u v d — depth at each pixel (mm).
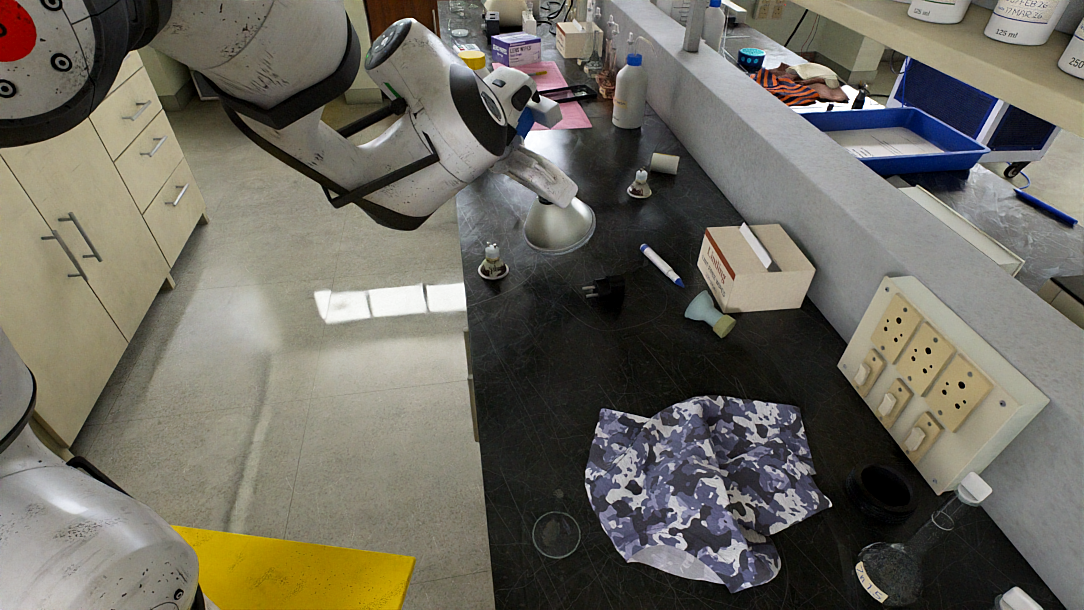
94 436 1642
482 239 975
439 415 1738
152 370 1845
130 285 1857
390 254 2384
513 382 724
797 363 765
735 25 2149
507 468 626
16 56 199
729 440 661
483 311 829
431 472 1584
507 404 696
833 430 680
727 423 680
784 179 907
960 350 566
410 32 546
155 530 342
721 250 838
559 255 944
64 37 211
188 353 1908
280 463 1591
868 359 690
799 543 569
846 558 558
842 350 788
